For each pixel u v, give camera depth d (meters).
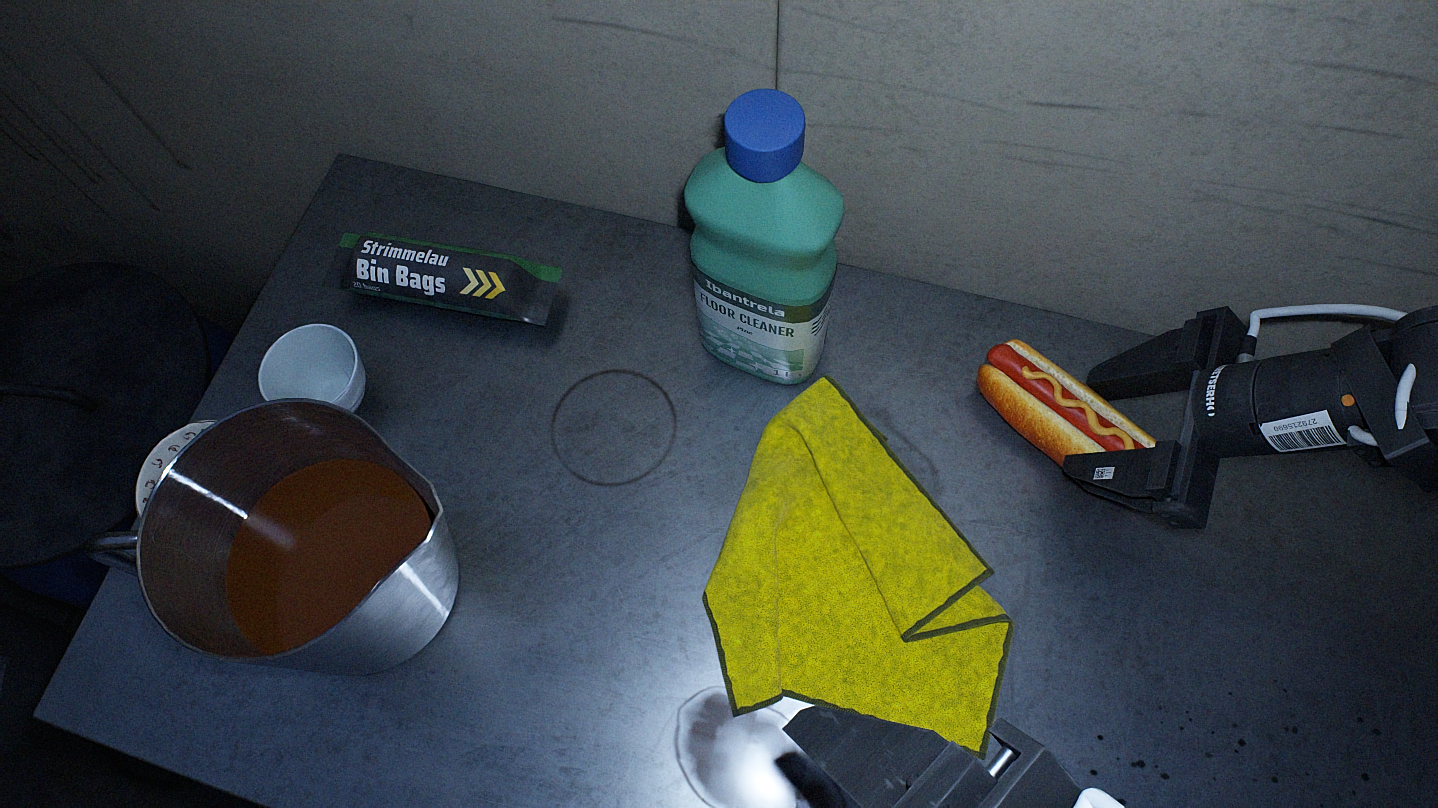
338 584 0.571
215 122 0.842
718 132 0.653
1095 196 0.599
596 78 0.637
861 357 0.700
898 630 0.612
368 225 0.769
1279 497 0.641
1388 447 0.431
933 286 0.723
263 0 0.660
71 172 1.039
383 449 0.550
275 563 0.578
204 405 0.705
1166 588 0.619
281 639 0.558
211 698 0.613
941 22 0.510
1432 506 0.634
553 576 0.639
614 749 0.590
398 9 0.629
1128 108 0.525
